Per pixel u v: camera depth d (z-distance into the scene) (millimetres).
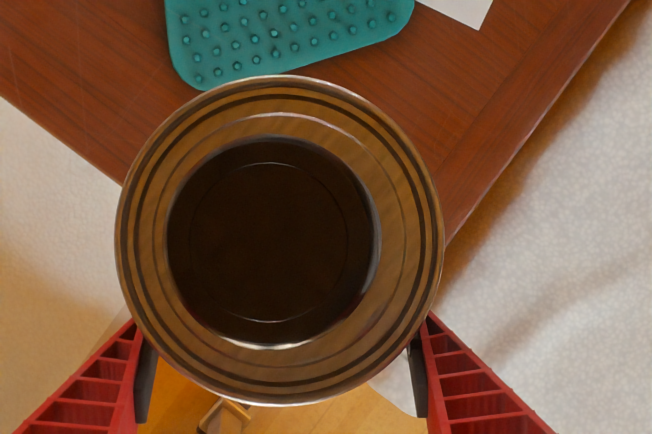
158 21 603
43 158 1491
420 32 613
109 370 269
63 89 601
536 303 660
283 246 245
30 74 600
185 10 597
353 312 268
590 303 661
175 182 267
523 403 251
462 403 254
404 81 614
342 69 611
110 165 607
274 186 245
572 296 660
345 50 604
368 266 245
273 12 600
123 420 247
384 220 268
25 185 1492
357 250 244
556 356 663
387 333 268
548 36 618
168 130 266
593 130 654
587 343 665
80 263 1503
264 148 244
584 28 619
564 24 618
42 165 1492
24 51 599
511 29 616
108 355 275
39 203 1494
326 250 245
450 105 616
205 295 244
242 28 599
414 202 268
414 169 269
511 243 656
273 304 245
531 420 245
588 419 665
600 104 653
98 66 602
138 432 1532
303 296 245
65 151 1493
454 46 614
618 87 655
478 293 656
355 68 611
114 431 239
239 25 599
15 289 1499
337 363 268
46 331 1505
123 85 603
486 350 657
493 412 257
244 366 268
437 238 266
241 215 245
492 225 656
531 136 661
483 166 619
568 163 656
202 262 244
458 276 656
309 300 245
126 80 603
